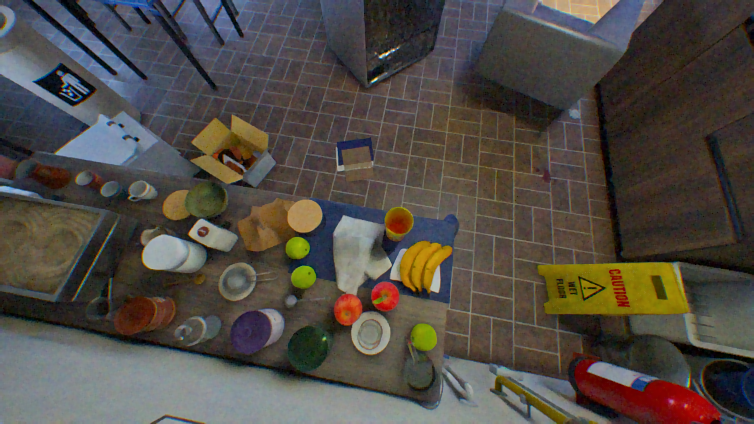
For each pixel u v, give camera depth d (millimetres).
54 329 702
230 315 726
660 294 1119
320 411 523
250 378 619
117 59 2251
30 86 1501
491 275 1635
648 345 1371
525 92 1727
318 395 596
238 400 505
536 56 1506
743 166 1108
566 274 1459
